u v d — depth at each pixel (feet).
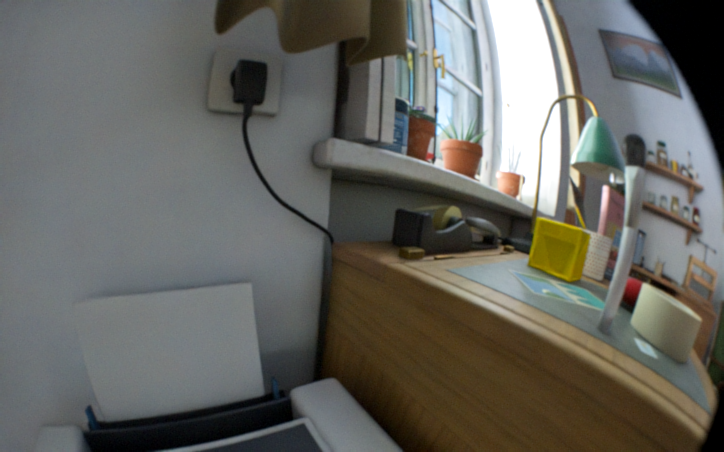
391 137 0.933
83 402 0.843
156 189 0.775
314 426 0.792
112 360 0.683
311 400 0.901
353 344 1.120
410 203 2.132
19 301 0.592
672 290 1.411
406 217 1.094
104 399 0.663
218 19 0.396
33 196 0.532
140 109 0.638
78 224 0.667
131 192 0.734
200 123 0.760
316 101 0.913
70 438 0.509
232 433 0.826
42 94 0.398
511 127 2.732
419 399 0.782
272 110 0.824
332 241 1.173
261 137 0.880
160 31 0.528
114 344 0.687
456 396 0.645
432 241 1.073
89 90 0.506
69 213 0.636
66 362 0.764
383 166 1.001
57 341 0.724
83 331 0.633
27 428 0.671
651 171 1.709
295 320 1.247
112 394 0.679
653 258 2.160
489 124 3.114
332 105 0.951
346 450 0.691
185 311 0.800
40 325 0.668
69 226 0.650
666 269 1.767
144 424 0.731
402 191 2.043
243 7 0.358
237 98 0.692
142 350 0.734
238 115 0.808
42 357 0.694
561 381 0.366
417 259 0.969
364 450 0.690
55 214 0.606
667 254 1.702
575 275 0.961
